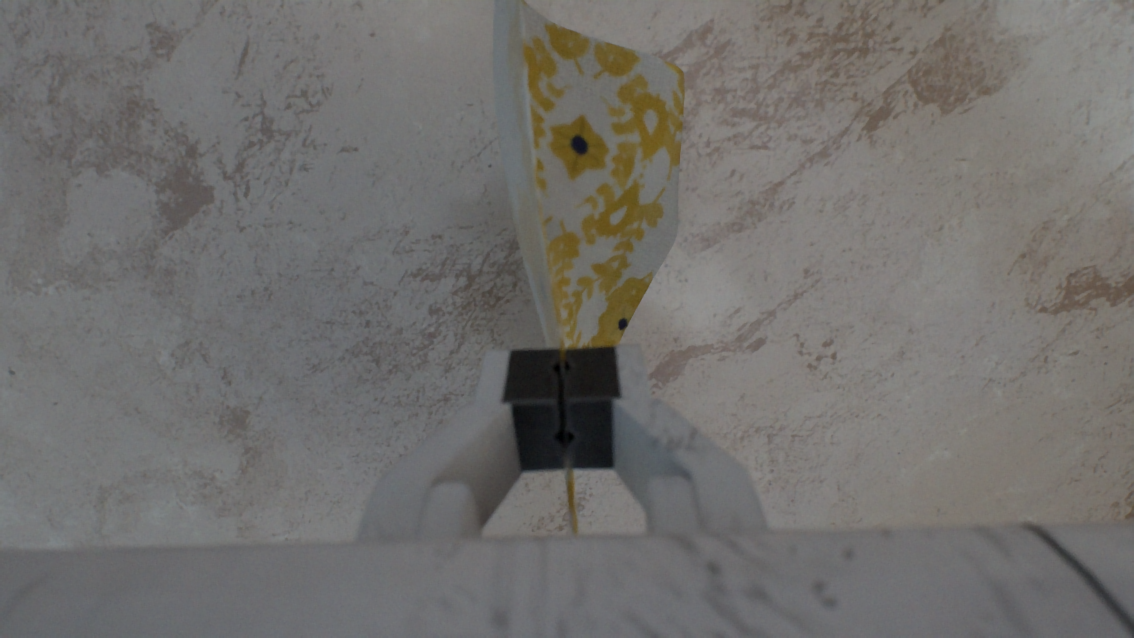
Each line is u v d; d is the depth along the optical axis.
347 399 0.290
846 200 0.253
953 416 0.291
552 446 0.093
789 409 0.290
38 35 0.232
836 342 0.277
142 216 0.258
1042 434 0.294
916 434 0.295
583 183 0.209
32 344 0.280
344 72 0.236
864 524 0.315
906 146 0.245
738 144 0.245
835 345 0.278
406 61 0.234
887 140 0.244
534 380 0.091
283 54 0.234
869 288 0.267
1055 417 0.291
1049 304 0.270
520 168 0.136
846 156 0.246
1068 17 0.227
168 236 0.261
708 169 0.249
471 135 0.244
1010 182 0.250
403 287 0.269
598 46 0.212
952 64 0.233
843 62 0.233
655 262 0.259
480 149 0.246
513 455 0.092
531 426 0.090
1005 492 0.307
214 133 0.245
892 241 0.259
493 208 0.255
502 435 0.087
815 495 0.309
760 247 0.261
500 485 0.090
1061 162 0.247
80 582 0.055
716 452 0.073
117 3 0.228
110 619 0.051
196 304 0.272
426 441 0.079
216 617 0.051
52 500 0.313
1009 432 0.294
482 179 0.251
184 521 0.318
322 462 0.303
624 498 0.310
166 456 0.303
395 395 0.289
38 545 0.324
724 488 0.068
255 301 0.272
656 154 0.221
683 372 0.283
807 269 0.264
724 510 0.065
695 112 0.241
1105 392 0.286
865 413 0.291
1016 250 0.261
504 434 0.087
